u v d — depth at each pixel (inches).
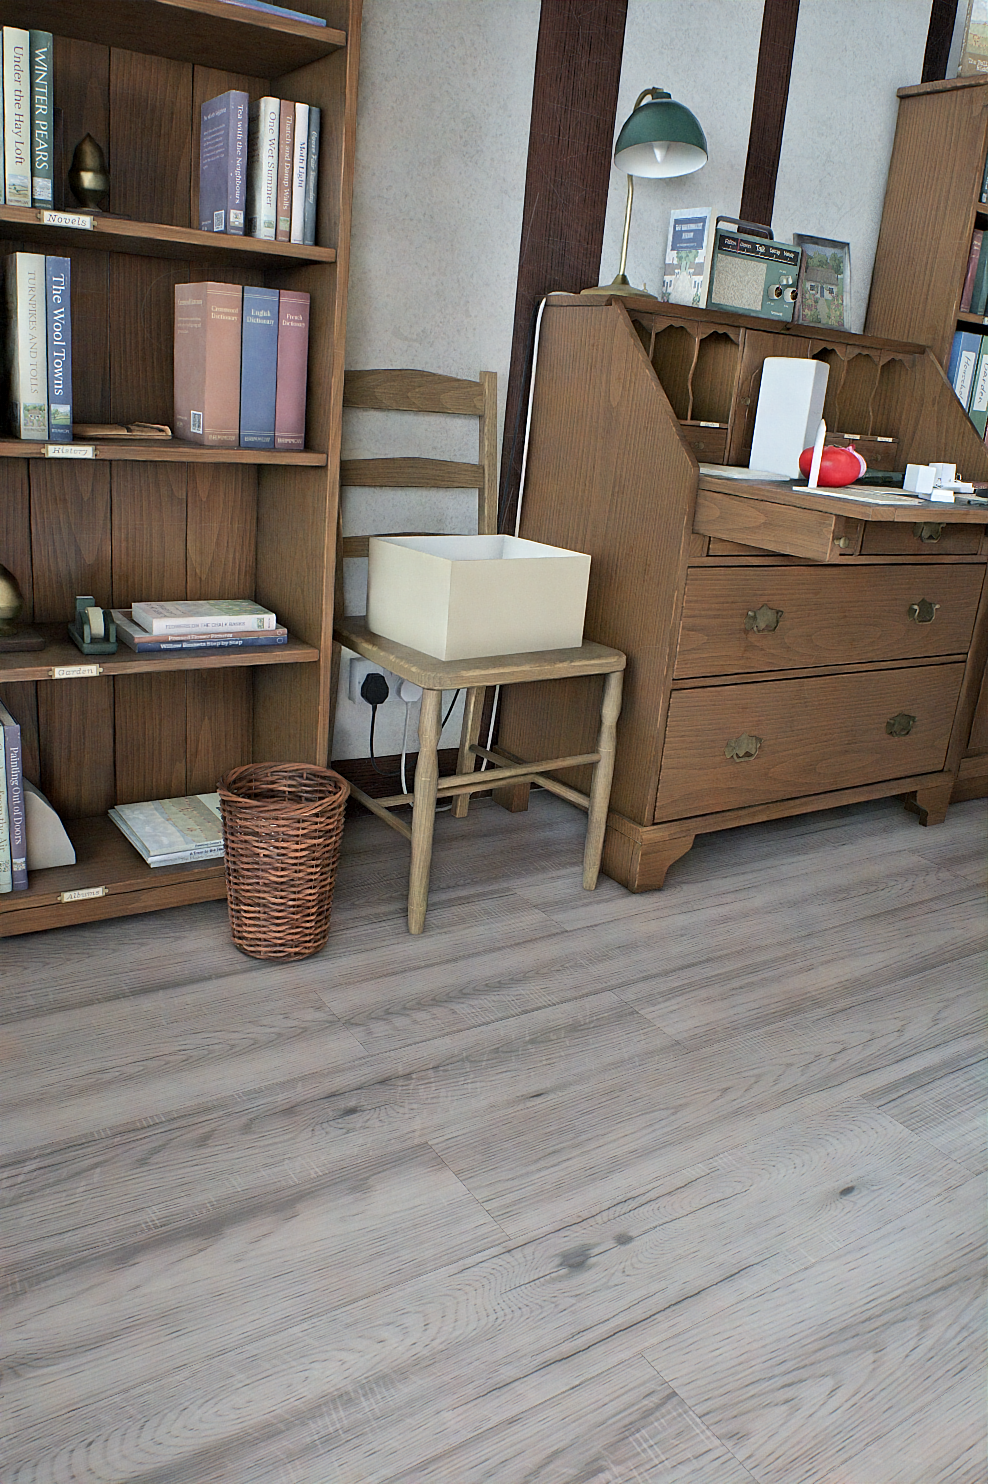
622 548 80.85
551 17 80.03
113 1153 51.05
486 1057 61.22
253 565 79.86
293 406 68.60
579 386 83.03
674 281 85.07
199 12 56.98
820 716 89.28
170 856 72.19
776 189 96.35
